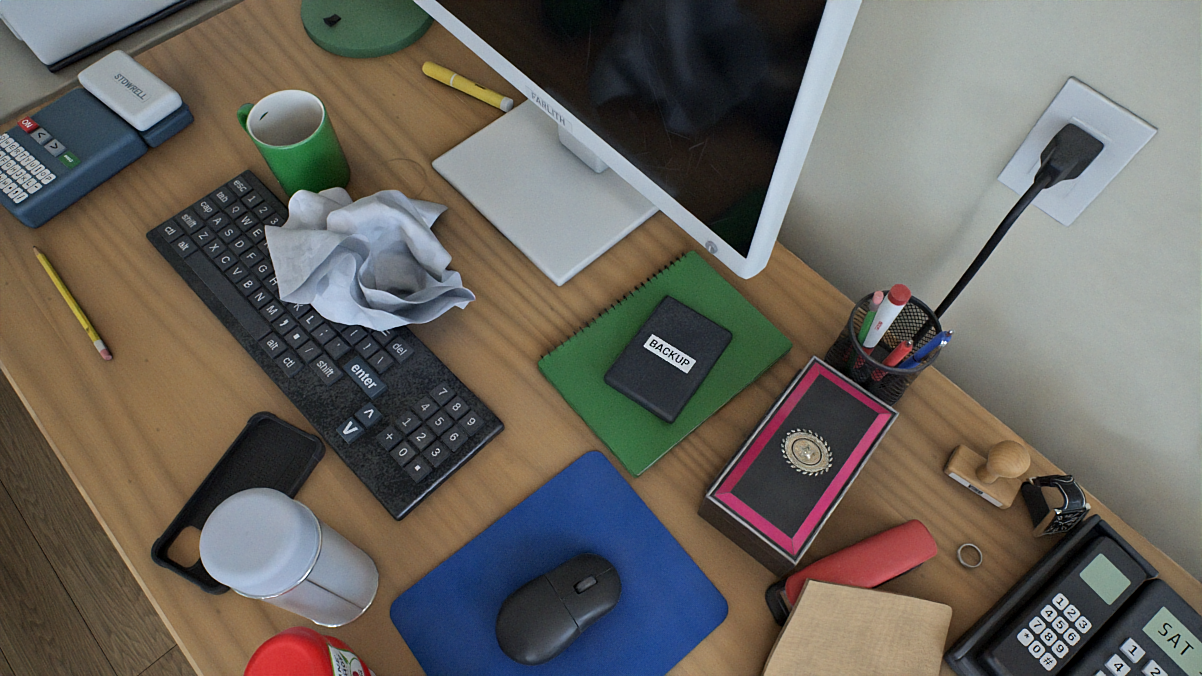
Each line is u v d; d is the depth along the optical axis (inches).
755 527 24.37
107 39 38.12
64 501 56.13
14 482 56.70
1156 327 24.66
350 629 24.92
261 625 24.92
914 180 28.49
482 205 32.40
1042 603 24.18
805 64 18.14
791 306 30.98
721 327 29.19
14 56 38.07
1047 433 31.65
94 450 27.53
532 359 29.61
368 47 36.51
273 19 38.02
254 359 28.91
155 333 29.77
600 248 31.55
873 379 27.14
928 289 31.62
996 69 23.25
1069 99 21.92
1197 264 22.33
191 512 26.49
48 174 31.46
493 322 30.33
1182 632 24.31
